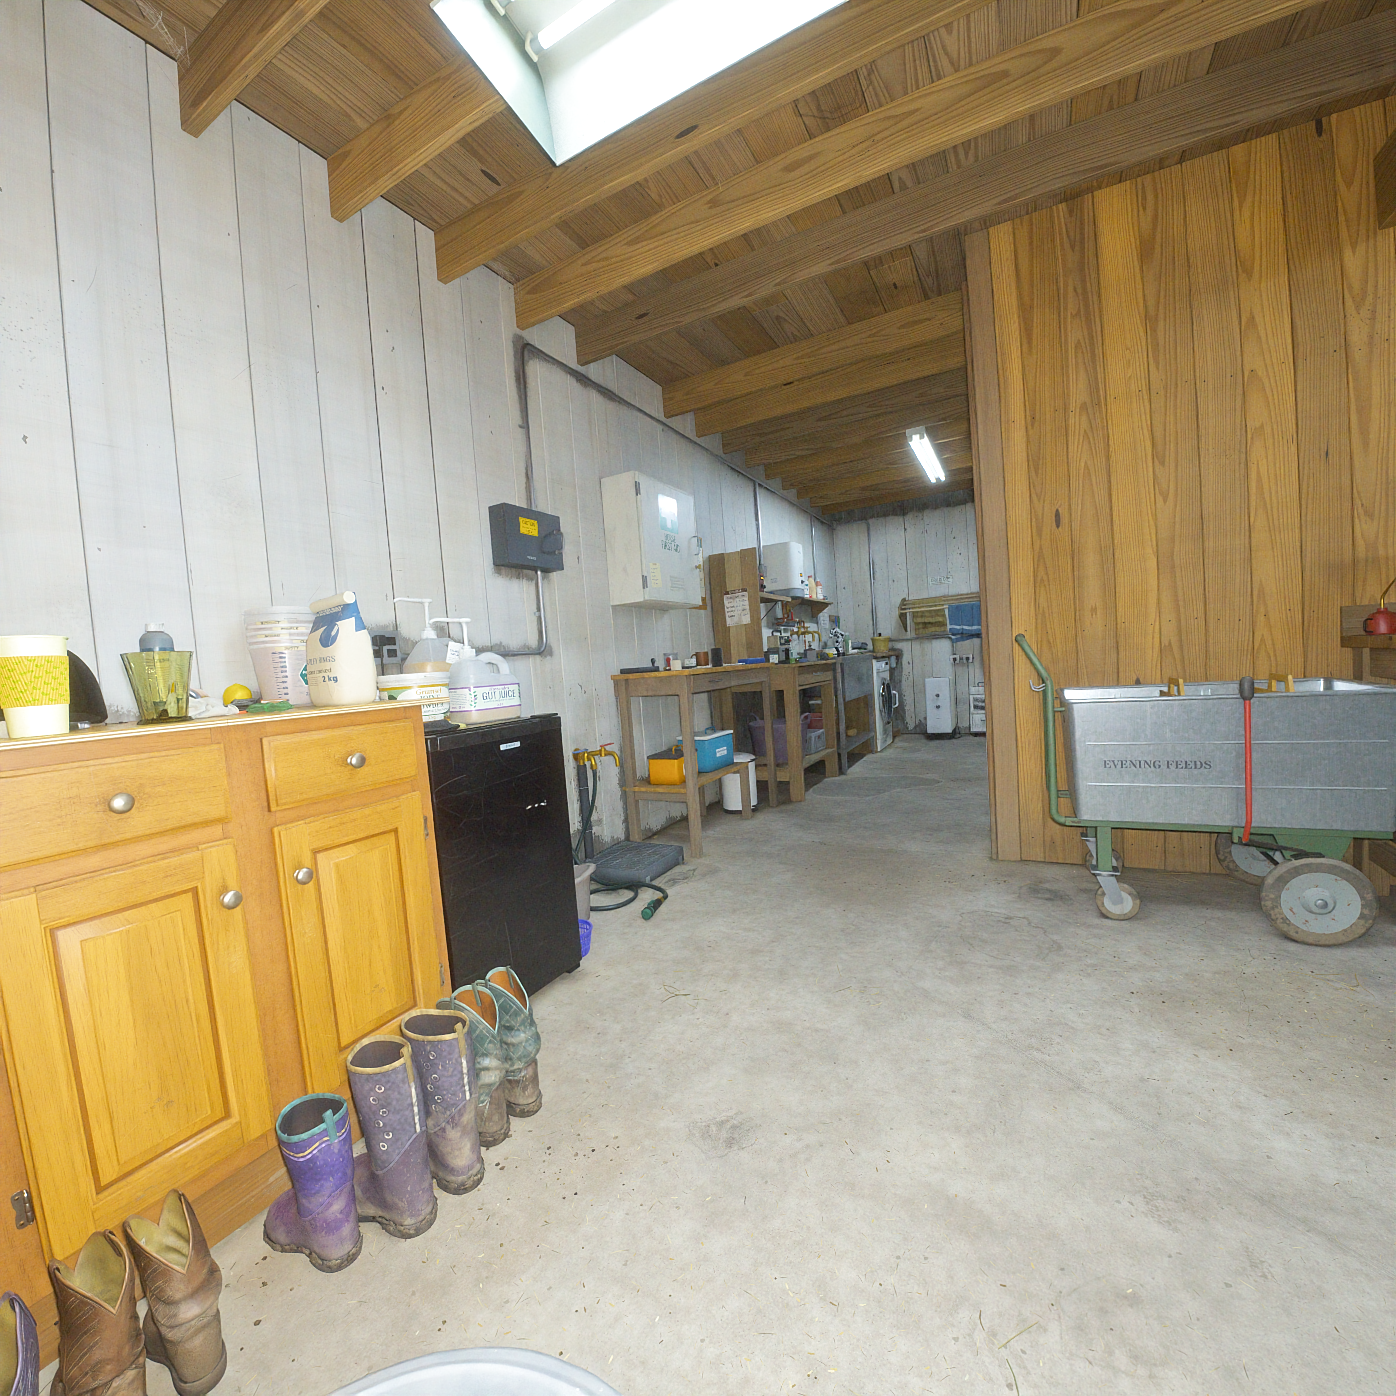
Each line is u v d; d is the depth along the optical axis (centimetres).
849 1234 94.2
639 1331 81.9
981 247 238.9
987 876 238.7
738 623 397.1
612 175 180.3
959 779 416.3
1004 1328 78.3
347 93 162.1
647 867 260.2
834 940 195.3
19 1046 78.1
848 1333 79.6
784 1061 137.8
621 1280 89.4
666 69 123.0
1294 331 197.0
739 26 115.0
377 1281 91.2
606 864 267.6
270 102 162.2
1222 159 201.2
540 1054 146.8
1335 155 187.4
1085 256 223.0
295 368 174.0
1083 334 225.7
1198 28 142.9
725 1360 77.5
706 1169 109.1
